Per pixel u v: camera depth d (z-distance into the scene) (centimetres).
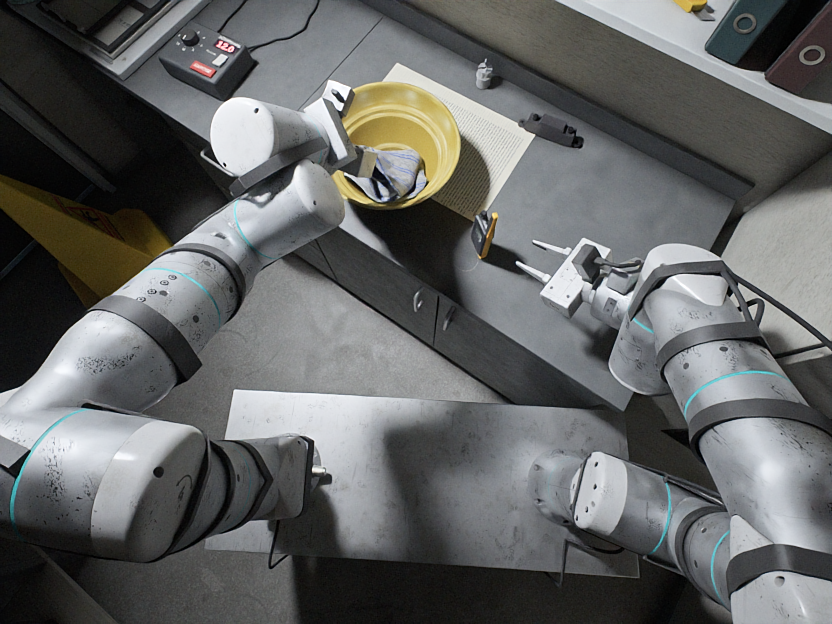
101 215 174.3
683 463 125.9
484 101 118.9
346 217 108.6
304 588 157.8
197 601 156.8
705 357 48.5
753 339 49.3
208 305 50.1
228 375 180.7
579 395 111.1
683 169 110.7
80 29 117.6
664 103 101.4
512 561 101.8
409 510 105.1
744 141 97.7
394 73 121.8
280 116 59.0
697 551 54.7
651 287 59.3
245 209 62.0
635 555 102.1
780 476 37.4
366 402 112.7
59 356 40.2
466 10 112.6
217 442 53.9
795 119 88.0
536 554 102.3
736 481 39.9
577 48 103.1
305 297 190.6
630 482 68.1
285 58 123.6
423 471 107.7
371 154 79.0
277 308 189.2
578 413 111.6
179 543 43.1
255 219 61.3
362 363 181.8
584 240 85.8
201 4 127.8
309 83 121.0
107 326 41.4
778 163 97.2
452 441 109.7
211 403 177.3
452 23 118.4
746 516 38.3
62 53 154.6
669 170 112.0
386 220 108.3
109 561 160.7
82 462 32.8
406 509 105.2
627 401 94.8
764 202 104.6
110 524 31.7
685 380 49.3
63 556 148.0
